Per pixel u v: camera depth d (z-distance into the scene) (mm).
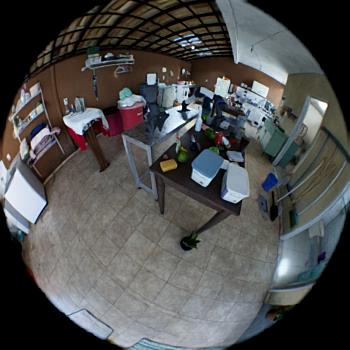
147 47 1707
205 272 792
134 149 1926
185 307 510
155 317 393
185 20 686
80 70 888
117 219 1087
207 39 1590
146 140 746
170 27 981
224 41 1546
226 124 1047
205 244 1003
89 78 1185
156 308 483
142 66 2113
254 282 606
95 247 807
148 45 1645
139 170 1607
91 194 1229
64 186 1199
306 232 822
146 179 1511
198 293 628
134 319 321
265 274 635
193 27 970
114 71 1575
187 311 472
